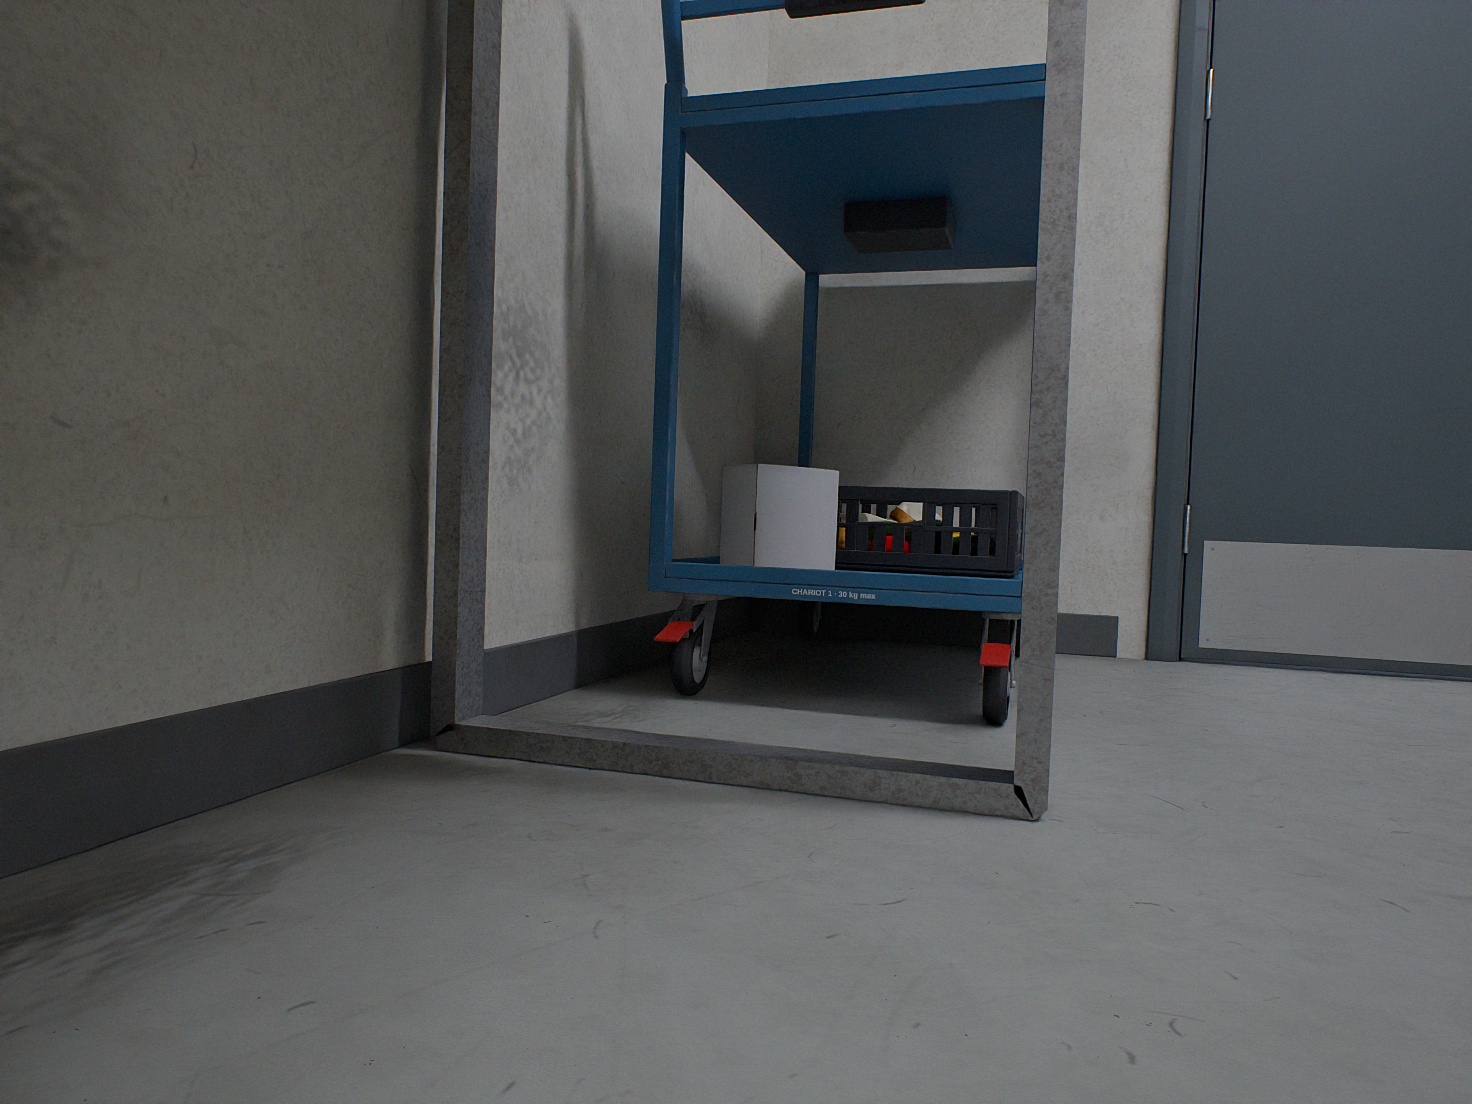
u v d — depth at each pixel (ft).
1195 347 6.306
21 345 2.097
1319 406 6.048
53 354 2.164
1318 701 4.972
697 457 6.005
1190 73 6.165
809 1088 1.427
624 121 4.828
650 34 5.072
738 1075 1.453
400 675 3.323
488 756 3.266
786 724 3.947
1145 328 6.317
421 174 3.351
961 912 2.095
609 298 4.760
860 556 5.508
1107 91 6.350
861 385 6.854
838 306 6.888
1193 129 6.170
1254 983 1.813
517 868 2.258
